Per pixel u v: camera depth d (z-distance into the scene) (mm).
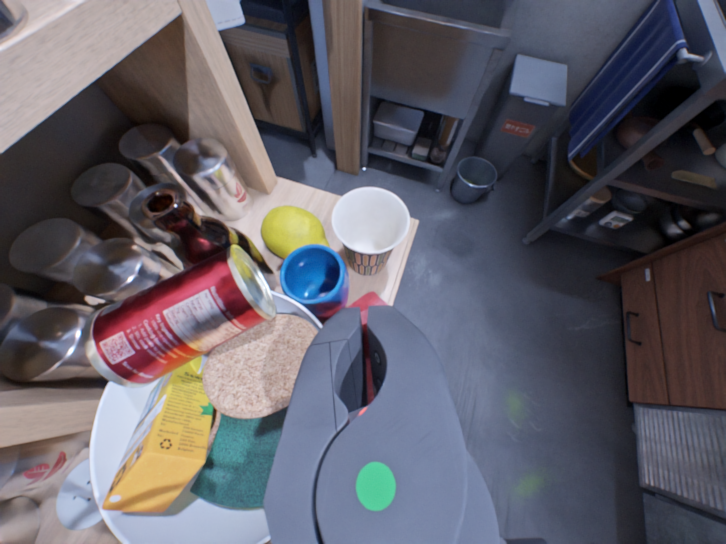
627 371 933
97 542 259
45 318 245
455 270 1178
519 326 1082
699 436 697
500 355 1032
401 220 311
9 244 312
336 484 77
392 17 785
